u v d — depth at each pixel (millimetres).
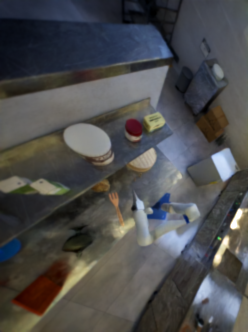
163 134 761
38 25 303
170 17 1904
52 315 1176
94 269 1392
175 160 2205
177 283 1546
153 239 669
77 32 349
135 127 559
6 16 1213
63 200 469
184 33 1949
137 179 1033
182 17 1824
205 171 1922
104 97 486
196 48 2002
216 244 1643
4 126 335
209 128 2492
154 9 1572
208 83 1826
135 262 1645
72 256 755
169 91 2296
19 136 384
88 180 520
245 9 1452
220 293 1448
